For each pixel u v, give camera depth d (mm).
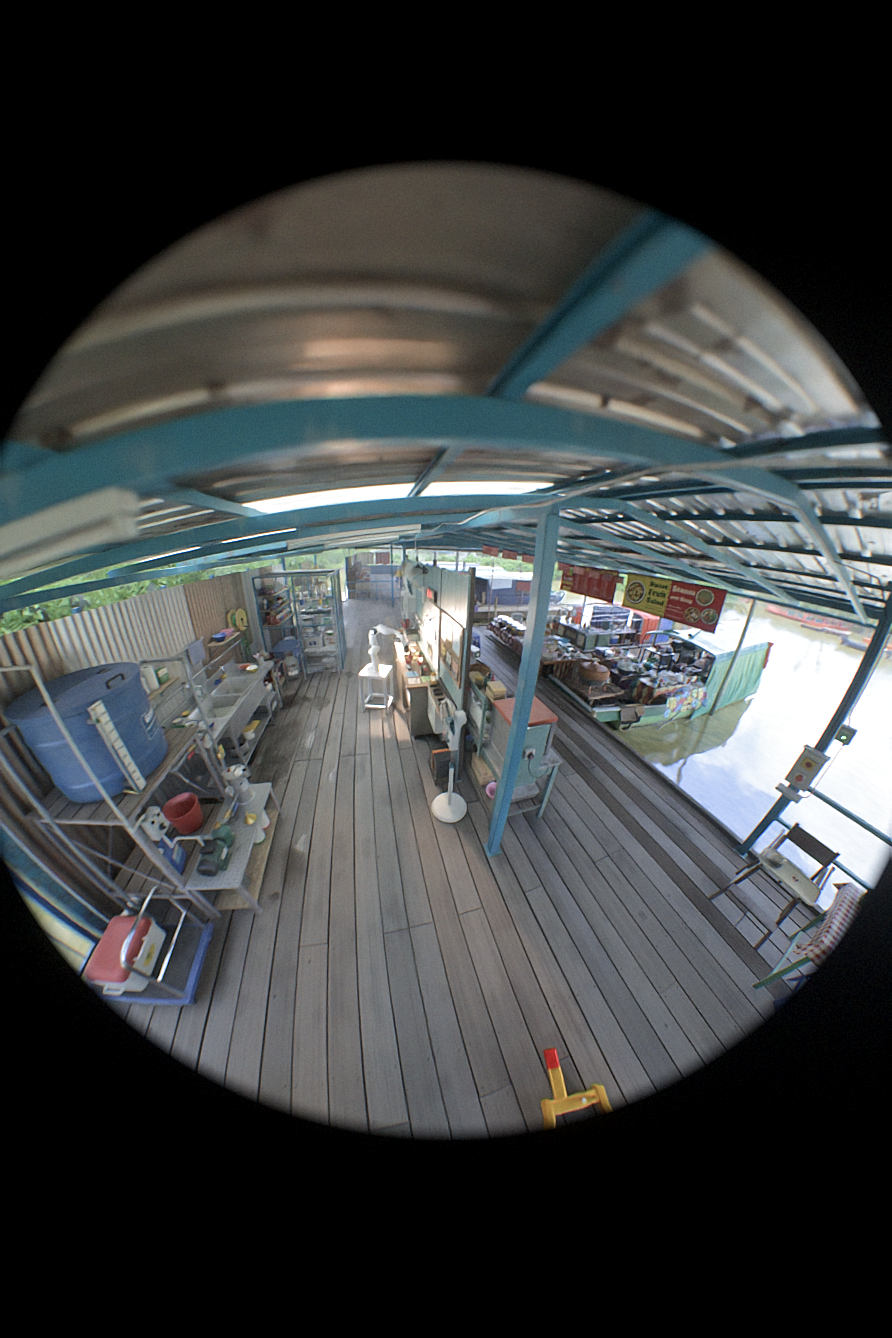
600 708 4316
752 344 225
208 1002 931
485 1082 773
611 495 1694
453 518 2453
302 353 290
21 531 246
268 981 1125
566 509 2352
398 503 1354
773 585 2803
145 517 853
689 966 1146
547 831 2325
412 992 1188
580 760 3236
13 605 840
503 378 404
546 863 2025
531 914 1643
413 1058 873
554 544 1233
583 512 2479
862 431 306
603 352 319
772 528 1330
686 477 1097
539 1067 817
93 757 955
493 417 414
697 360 293
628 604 5342
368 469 950
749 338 215
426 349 324
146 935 966
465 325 277
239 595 3921
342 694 4619
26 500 236
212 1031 807
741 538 1748
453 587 2505
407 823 2403
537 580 1304
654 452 517
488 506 1484
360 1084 740
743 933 1227
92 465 264
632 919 1517
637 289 159
